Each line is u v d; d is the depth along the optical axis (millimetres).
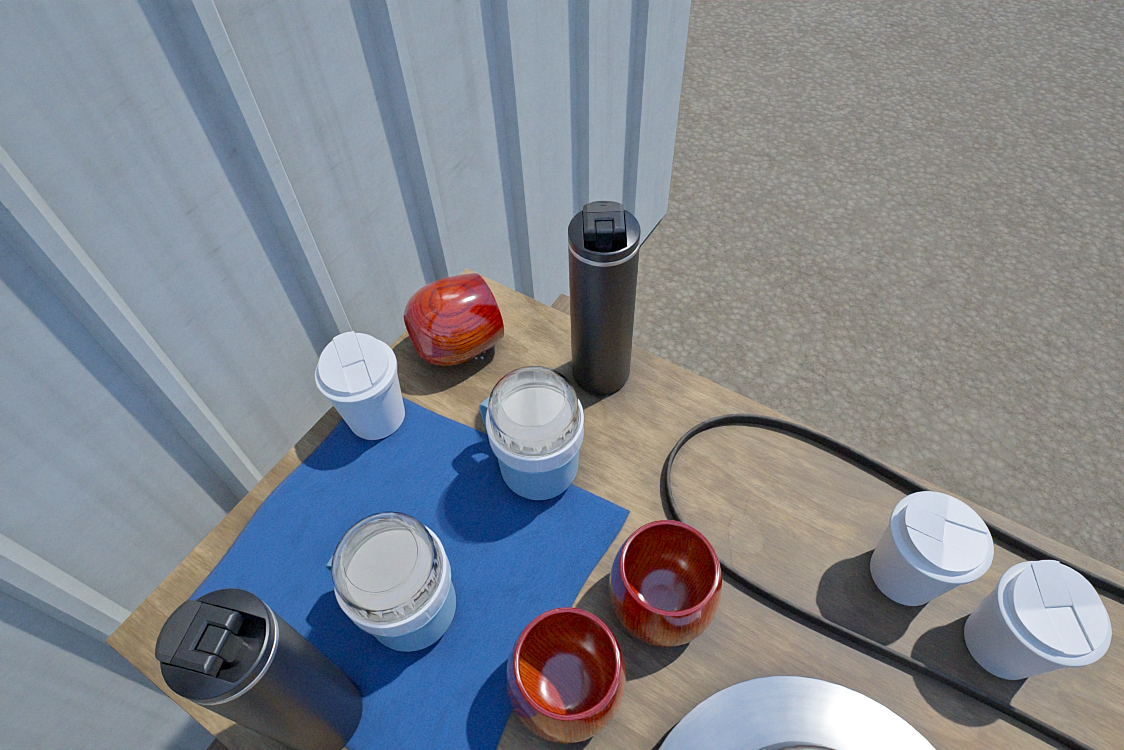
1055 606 607
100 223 666
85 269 652
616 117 1542
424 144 993
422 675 690
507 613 723
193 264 773
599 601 729
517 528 778
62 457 735
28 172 595
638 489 803
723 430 845
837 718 633
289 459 839
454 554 762
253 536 781
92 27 590
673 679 682
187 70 675
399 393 828
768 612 717
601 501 794
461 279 864
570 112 1356
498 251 1344
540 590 736
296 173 843
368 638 713
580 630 676
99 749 973
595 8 1272
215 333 840
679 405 868
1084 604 607
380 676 691
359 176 936
